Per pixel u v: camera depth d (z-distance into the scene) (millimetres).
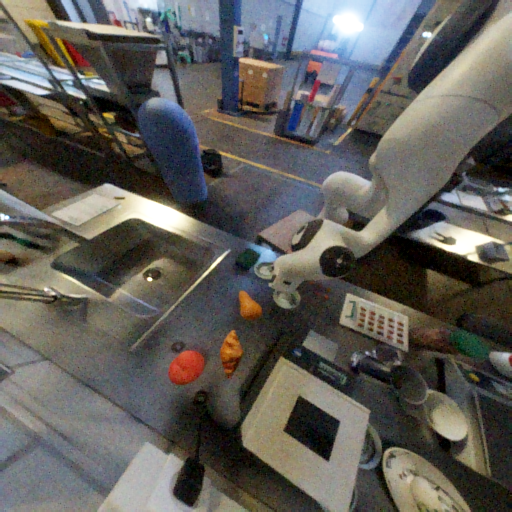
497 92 165
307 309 541
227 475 326
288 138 3612
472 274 1858
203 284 552
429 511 287
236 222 1927
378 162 260
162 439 342
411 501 329
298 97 2970
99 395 372
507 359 479
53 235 598
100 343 428
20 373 332
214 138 3197
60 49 1146
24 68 1798
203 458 335
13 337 416
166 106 1174
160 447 324
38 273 512
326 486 250
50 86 1497
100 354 414
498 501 345
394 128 224
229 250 641
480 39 170
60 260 562
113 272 705
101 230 631
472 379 438
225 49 3108
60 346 415
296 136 3734
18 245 561
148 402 374
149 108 1161
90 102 1421
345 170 3015
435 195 253
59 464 230
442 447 384
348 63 2373
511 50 153
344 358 469
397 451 359
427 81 246
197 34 7604
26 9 4267
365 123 4123
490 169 3868
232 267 602
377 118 3959
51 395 319
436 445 385
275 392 308
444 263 1910
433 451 378
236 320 497
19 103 1734
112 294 563
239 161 2778
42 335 424
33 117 1930
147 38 1159
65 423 284
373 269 1744
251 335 478
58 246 575
